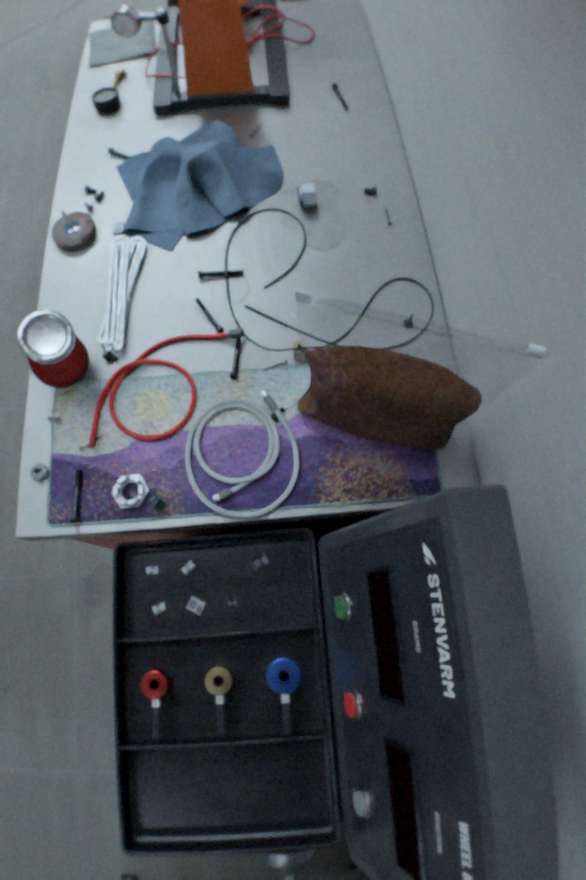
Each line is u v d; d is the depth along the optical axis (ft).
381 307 2.485
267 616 2.264
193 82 2.807
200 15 2.401
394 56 2.802
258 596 2.291
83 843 4.093
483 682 1.084
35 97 7.156
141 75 3.094
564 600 1.565
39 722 4.439
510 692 1.076
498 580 1.155
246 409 2.287
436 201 2.450
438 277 2.548
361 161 2.801
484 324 2.045
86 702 4.504
